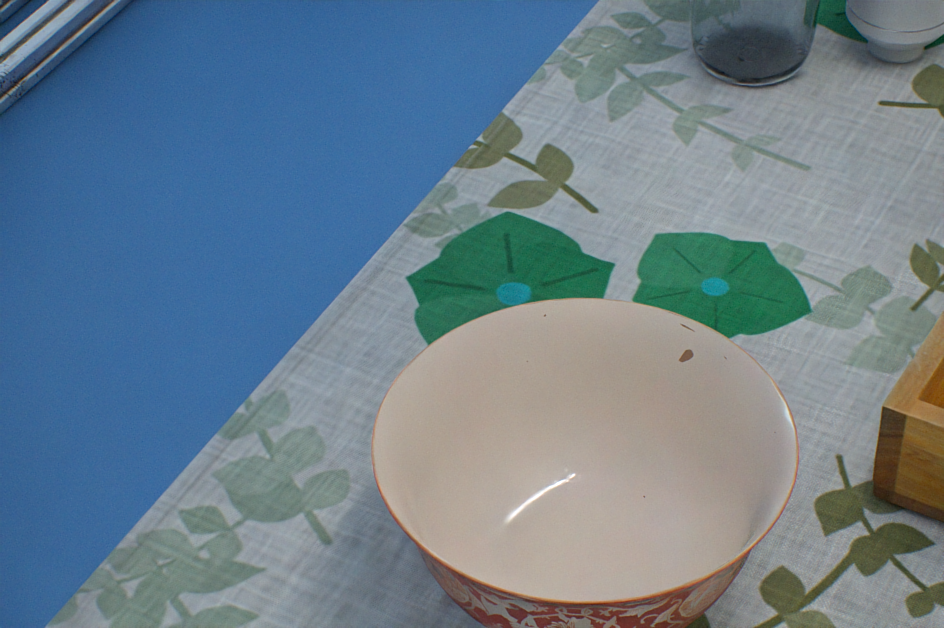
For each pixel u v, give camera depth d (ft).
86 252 3.187
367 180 3.293
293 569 2.715
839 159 3.292
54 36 3.498
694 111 3.391
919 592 2.658
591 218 3.205
